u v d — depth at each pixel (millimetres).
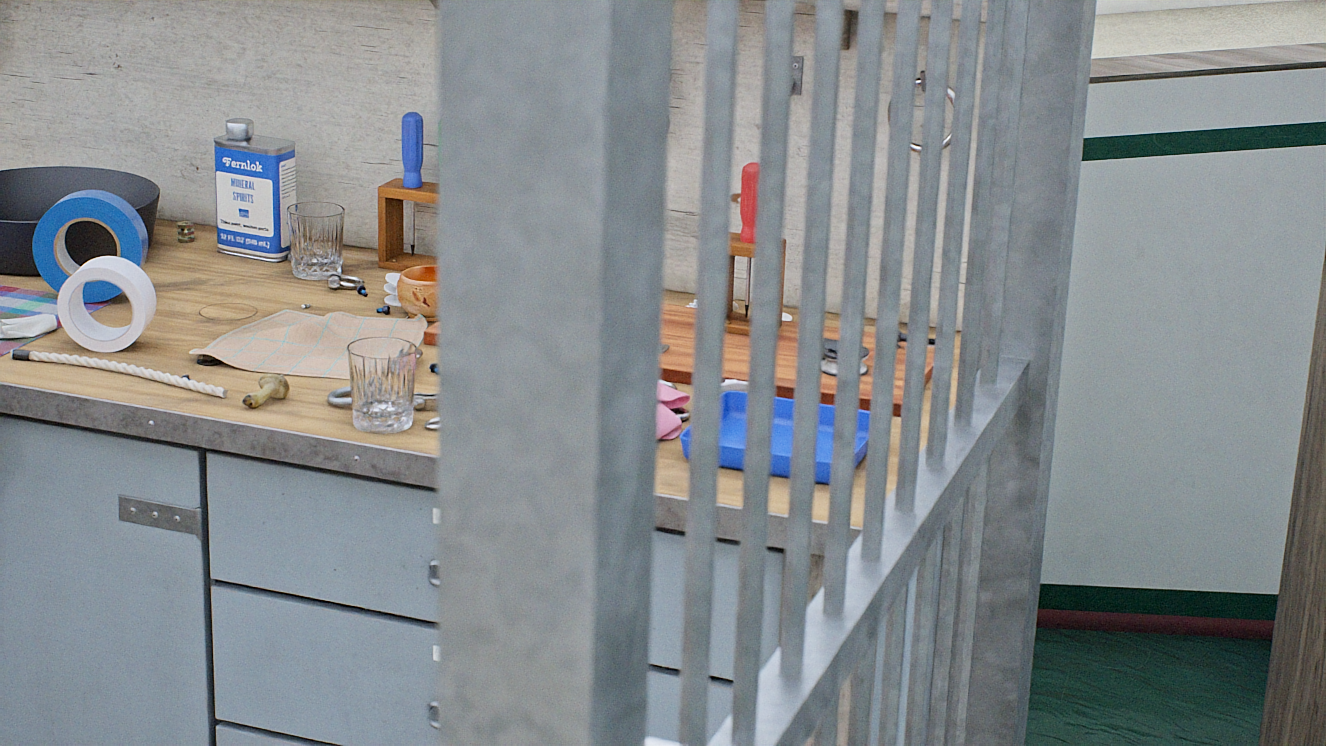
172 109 3212
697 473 1315
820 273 1491
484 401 1034
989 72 1970
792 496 1547
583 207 987
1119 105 4104
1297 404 4600
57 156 3303
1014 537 2341
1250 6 4644
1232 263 4347
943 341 1942
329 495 2552
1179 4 4684
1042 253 2240
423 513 2516
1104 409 4618
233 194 3084
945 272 1924
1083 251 4327
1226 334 4471
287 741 2680
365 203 3151
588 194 984
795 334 2814
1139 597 5079
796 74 2877
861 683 1820
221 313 2871
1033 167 2217
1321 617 2397
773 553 2381
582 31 962
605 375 1017
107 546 2682
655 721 2494
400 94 3081
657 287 1069
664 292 3023
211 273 3033
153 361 2687
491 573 1060
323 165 3155
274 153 3041
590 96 970
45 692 2784
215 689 2692
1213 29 4449
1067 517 4870
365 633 2592
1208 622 5146
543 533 1044
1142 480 4771
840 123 2879
